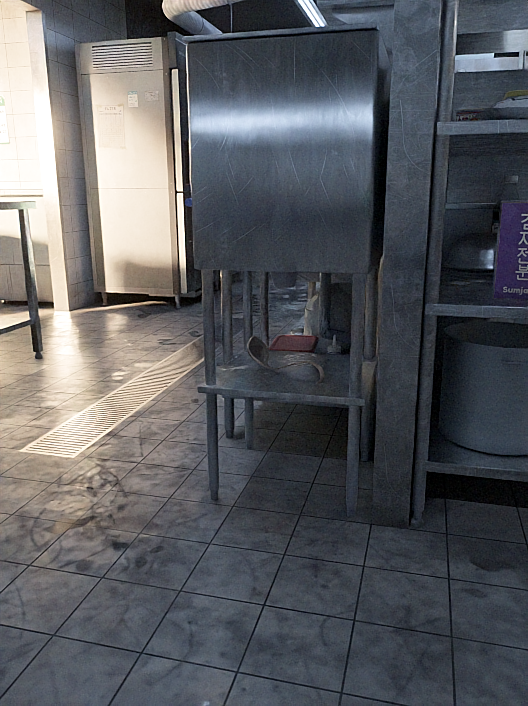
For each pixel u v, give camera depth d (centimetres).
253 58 144.0
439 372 236.5
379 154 155.2
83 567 148.2
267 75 144.1
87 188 465.6
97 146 455.0
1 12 539.9
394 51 135.4
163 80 429.7
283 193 150.3
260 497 181.6
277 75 143.6
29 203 312.4
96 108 447.7
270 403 262.1
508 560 149.9
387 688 111.5
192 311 465.7
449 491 184.4
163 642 123.3
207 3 383.6
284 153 147.7
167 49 423.5
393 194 143.2
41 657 119.5
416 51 134.3
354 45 137.7
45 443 221.7
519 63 491.2
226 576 144.4
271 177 150.0
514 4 175.7
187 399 267.9
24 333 396.3
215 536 161.2
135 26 542.6
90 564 149.4
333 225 149.1
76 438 226.0
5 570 147.2
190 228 467.3
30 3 402.2
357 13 184.5
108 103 444.4
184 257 460.1
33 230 471.8
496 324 183.7
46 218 452.0
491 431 160.9
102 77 440.6
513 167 220.6
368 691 110.9
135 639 124.2
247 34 142.6
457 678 113.7
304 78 142.2
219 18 623.2
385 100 163.2
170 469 200.3
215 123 150.2
